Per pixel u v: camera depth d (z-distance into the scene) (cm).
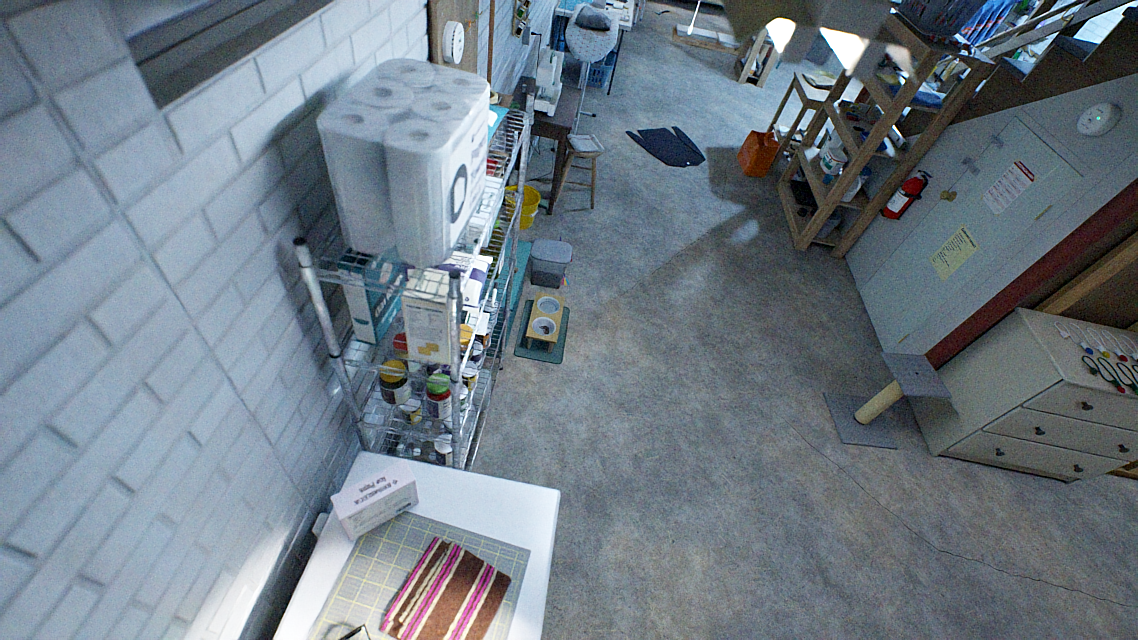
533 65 413.4
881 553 233.8
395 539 127.6
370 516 122.3
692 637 197.9
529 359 278.1
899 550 236.3
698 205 412.9
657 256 358.5
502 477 229.8
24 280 52.7
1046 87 248.6
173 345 75.9
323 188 110.4
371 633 113.5
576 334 296.0
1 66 46.3
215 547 98.0
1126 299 239.9
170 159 67.6
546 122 314.0
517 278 258.2
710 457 254.1
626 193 408.0
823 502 247.0
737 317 328.2
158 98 66.7
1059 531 257.0
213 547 97.8
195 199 73.6
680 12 784.3
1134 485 285.3
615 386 274.8
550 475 234.1
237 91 77.5
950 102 296.7
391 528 129.2
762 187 450.1
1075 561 246.9
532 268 329.0
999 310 234.6
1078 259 227.5
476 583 122.3
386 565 123.3
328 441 143.6
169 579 85.8
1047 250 230.8
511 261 208.3
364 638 112.7
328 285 122.7
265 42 82.8
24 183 50.3
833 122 370.9
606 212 385.4
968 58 282.0
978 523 252.7
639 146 465.8
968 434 256.4
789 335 324.4
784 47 61.4
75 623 68.0
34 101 50.0
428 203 93.1
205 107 71.8
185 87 69.6
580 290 322.0
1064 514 264.5
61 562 63.8
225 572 103.2
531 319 279.7
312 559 121.9
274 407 109.1
